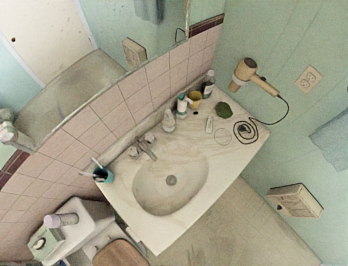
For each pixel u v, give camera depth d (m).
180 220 0.638
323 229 0.824
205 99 0.867
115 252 0.868
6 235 0.408
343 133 0.369
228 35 0.601
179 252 1.228
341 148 0.397
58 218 0.501
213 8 0.474
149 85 0.572
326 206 0.702
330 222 0.721
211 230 1.303
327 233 0.796
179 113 0.784
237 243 1.246
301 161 0.725
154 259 1.200
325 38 0.298
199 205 0.662
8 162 0.291
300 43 0.385
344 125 0.350
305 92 0.488
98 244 0.920
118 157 0.742
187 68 0.672
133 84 0.504
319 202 0.748
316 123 0.525
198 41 0.570
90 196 0.890
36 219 0.562
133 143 0.770
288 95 0.570
